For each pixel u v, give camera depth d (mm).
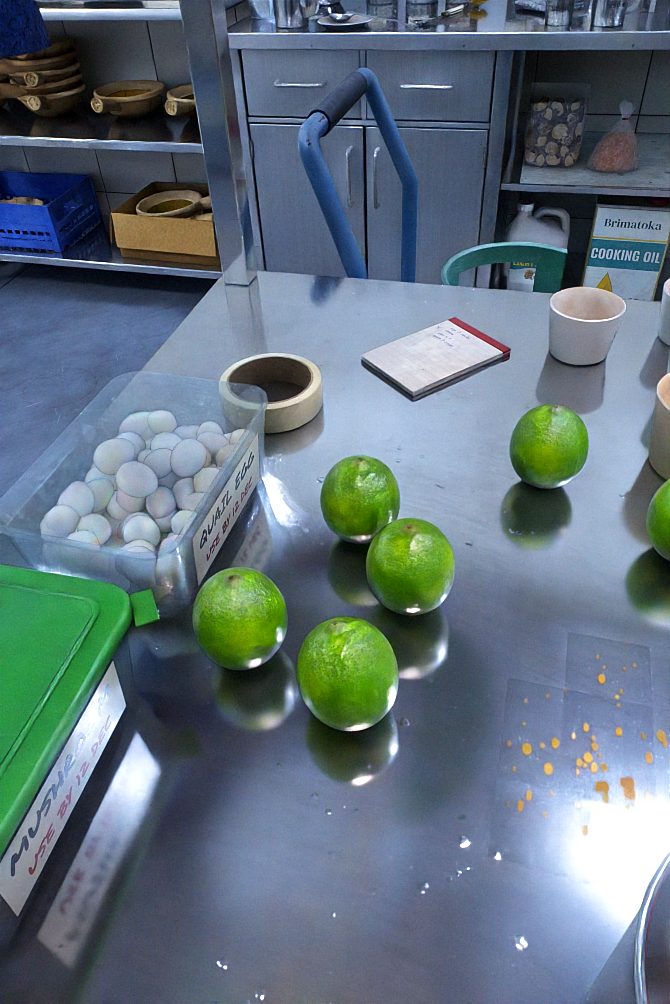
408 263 1202
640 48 1570
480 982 299
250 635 380
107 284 2752
